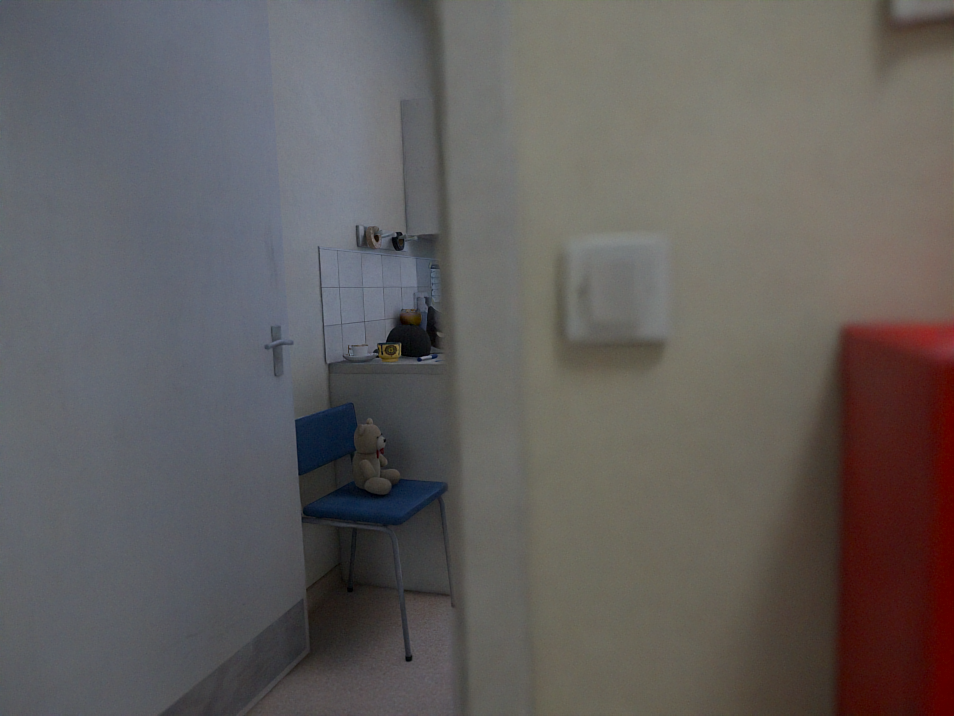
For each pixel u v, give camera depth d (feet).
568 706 1.982
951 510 1.021
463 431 1.949
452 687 6.274
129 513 4.726
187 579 5.268
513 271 1.851
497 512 1.943
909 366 1.134
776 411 1.711
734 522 1.774
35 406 4.051
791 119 1.628
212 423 5.552
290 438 6.636
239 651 5.865
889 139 1.568
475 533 1.972
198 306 5.400
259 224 6.173
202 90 5.456
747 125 1.660
